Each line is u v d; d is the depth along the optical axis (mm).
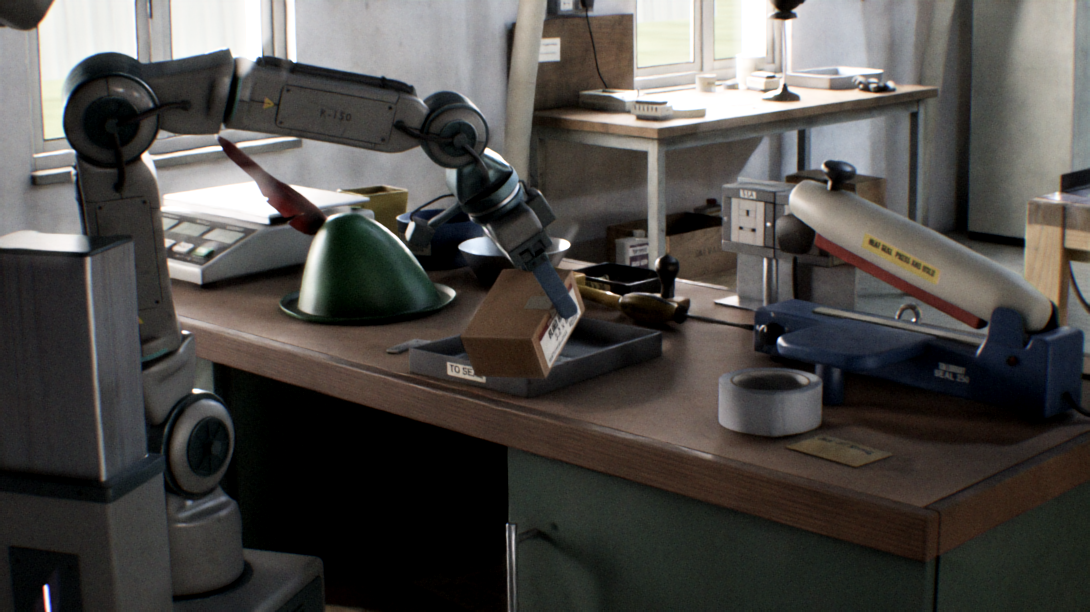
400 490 2723
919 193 6807
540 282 1939
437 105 1884
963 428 1920
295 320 2461
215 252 2676
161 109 1781
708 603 1893
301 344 2329
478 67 5978
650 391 2087
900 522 1671
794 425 1908
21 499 1737
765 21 7104
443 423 2109
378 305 2454
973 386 1984
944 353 2007
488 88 6024
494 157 1914
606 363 2164
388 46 5694
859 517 1704
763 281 2518
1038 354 1913
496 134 6080
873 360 1965
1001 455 1824
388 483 2704
